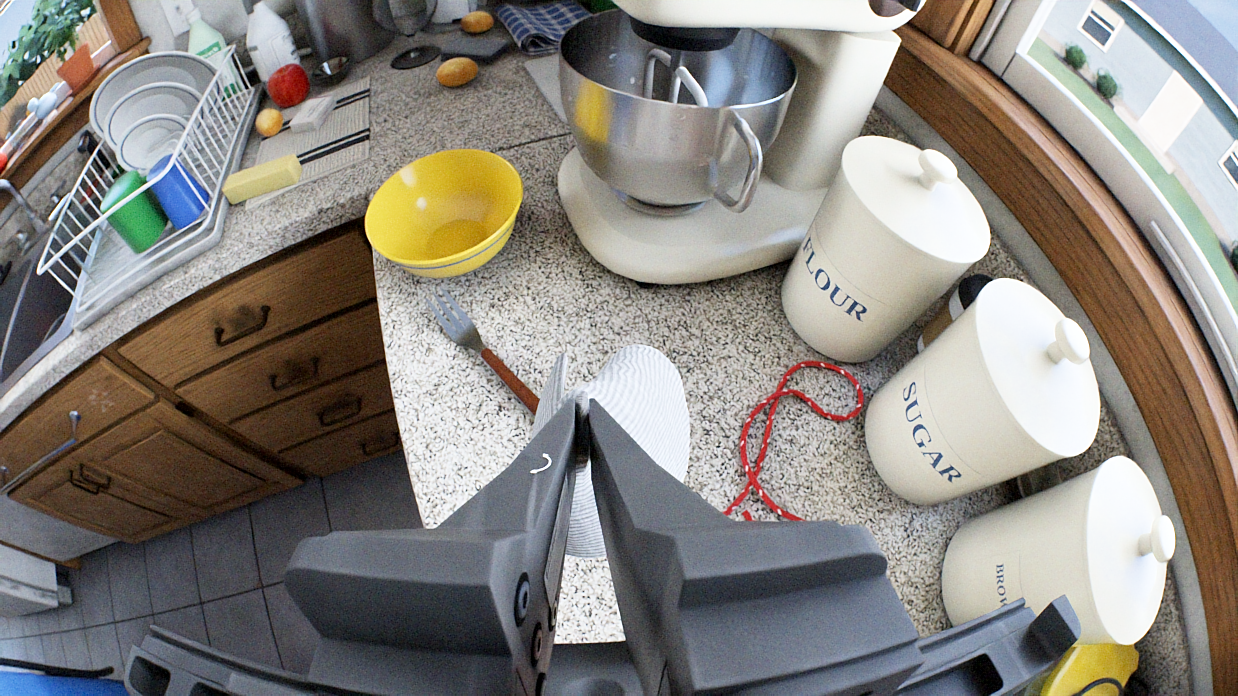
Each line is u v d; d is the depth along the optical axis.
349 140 0.521
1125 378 0.287
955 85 0.344
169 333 0.458
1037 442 0.214
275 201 0.466
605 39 0.381
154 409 0.540
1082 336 0.215
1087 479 0.217
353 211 0.492
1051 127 0.322
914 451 0.317
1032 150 0.298
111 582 0.809
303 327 0.629
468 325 0.403
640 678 0.079
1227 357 0.185
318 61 0.615
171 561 0.930
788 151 0.441
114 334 0.377
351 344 0.708
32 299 0.378
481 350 0.383
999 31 0.320
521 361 0.395
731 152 0.324
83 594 0.729
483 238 0.445
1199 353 0.206
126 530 0.756
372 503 1.153
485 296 0.422
